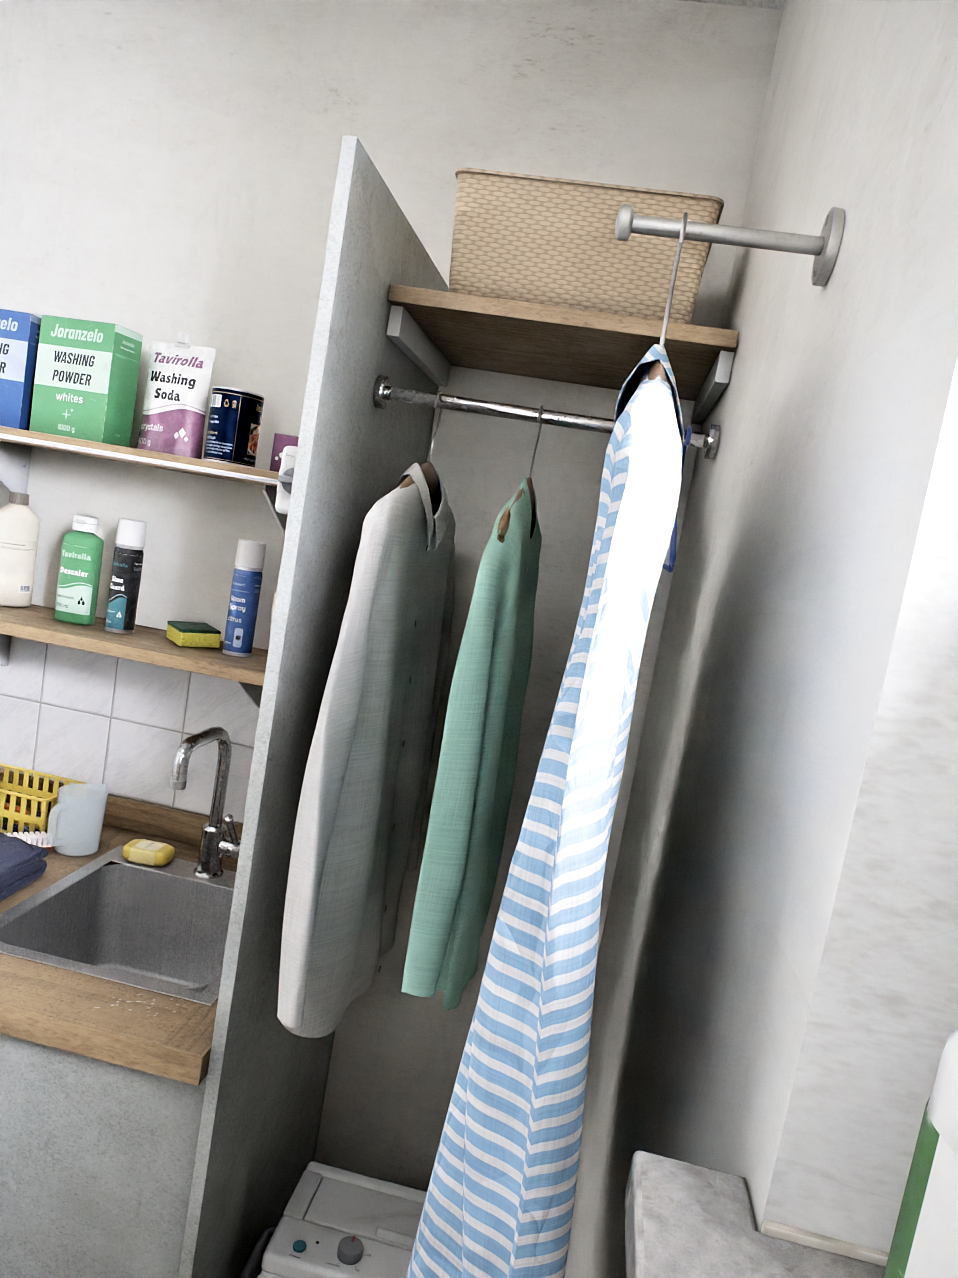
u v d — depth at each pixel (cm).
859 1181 34.7
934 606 32.4
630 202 119.5
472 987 168.2
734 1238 34.6
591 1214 96.0
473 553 160.7
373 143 156.8
